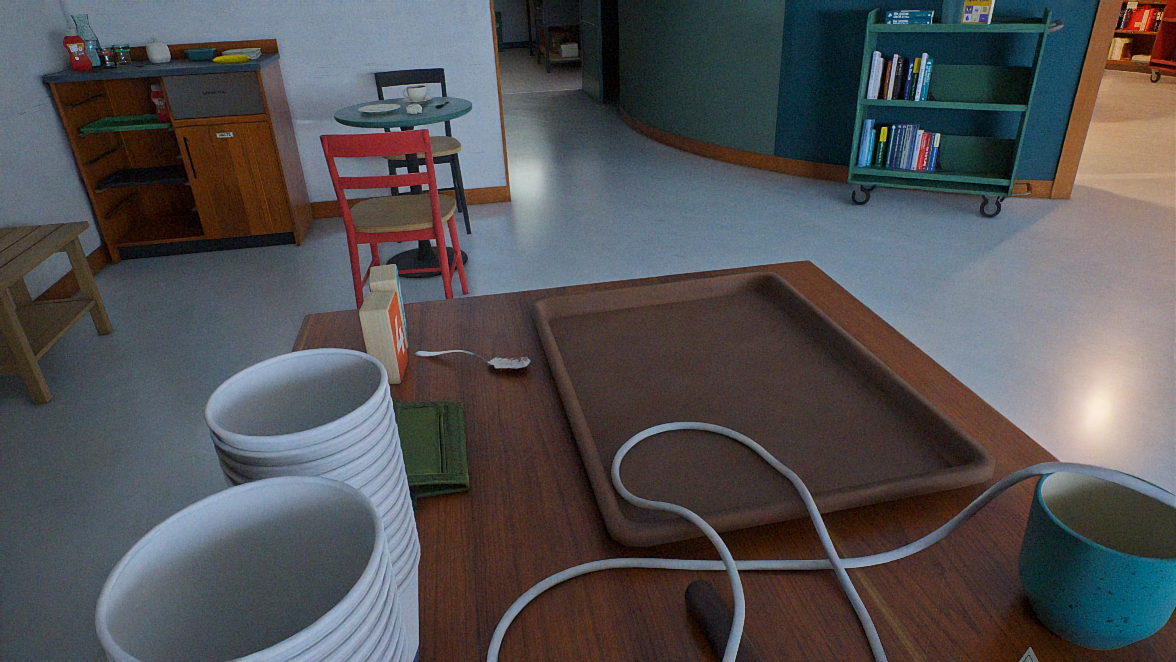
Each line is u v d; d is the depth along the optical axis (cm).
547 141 588.5
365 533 28.9
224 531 29.4
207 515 28.8
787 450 62.2
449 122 403.2
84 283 290.8
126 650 24.4
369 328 72.0
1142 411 224.1
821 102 444.5
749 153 491.0
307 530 30.5
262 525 30.1
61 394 259.1
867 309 86.4
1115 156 482.6
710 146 516.3
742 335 81.2
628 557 52.3
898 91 394.8
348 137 246.9
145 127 354.6
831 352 76.8
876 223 384.7
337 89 401.1
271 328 300.2
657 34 538.6
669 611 47.9
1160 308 285.0
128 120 377.3
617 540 51.6
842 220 391.0
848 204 414.8
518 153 555.8
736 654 42.2
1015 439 62.8
